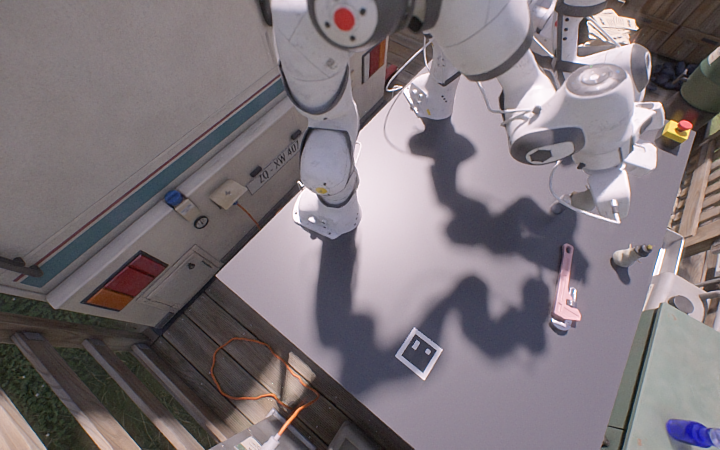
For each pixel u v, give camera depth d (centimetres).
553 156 49.7
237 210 158.0
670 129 105.1
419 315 80.3
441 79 99.7
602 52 68.3
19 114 75.0
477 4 32.1
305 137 60.8
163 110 104.3
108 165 99.0
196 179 127.5
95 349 118.0
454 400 71.4
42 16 69.4
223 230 157.3
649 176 102.3
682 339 89.1
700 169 190.4
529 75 50.9
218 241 158.8
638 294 83.7
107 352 122.1
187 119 113.6
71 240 102.2
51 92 77.7
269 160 157.6
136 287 127.0
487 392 72.3
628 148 49.0
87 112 86.5
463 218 94.0
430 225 92.7
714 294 115.7
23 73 71.8
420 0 32.9
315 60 41.6
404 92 118.5
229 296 166.5
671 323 91.2
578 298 82.9
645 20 250.4
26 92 73.9
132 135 100.2
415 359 75.4
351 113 58.6
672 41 251.2
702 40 239.7
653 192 99.3
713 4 224.0
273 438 79.4
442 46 38.2
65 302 104.6
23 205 85.8
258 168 151.2
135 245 116.7
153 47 91.4
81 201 98.1
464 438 68.1
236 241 172.8
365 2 29.0
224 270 85.4
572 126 45.6
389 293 82.9
